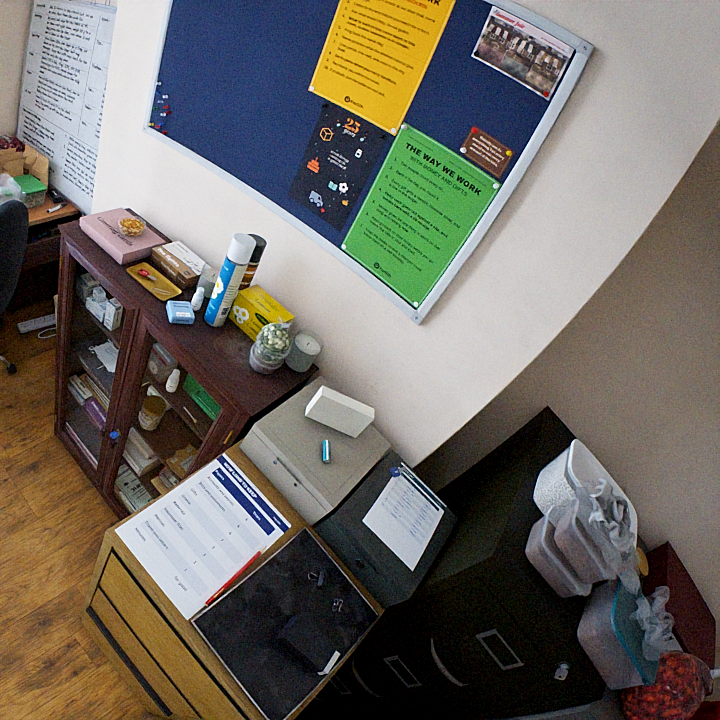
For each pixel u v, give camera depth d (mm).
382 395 924
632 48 252
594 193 412
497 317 640
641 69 257
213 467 901
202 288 1039
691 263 431
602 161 379
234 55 813
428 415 840
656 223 475
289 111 789
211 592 740
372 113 656
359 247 814
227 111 908
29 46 1854
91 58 1574
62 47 1677
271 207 942
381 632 842
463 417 770
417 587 726
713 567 465
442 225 652
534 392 865
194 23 840
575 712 433
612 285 612
